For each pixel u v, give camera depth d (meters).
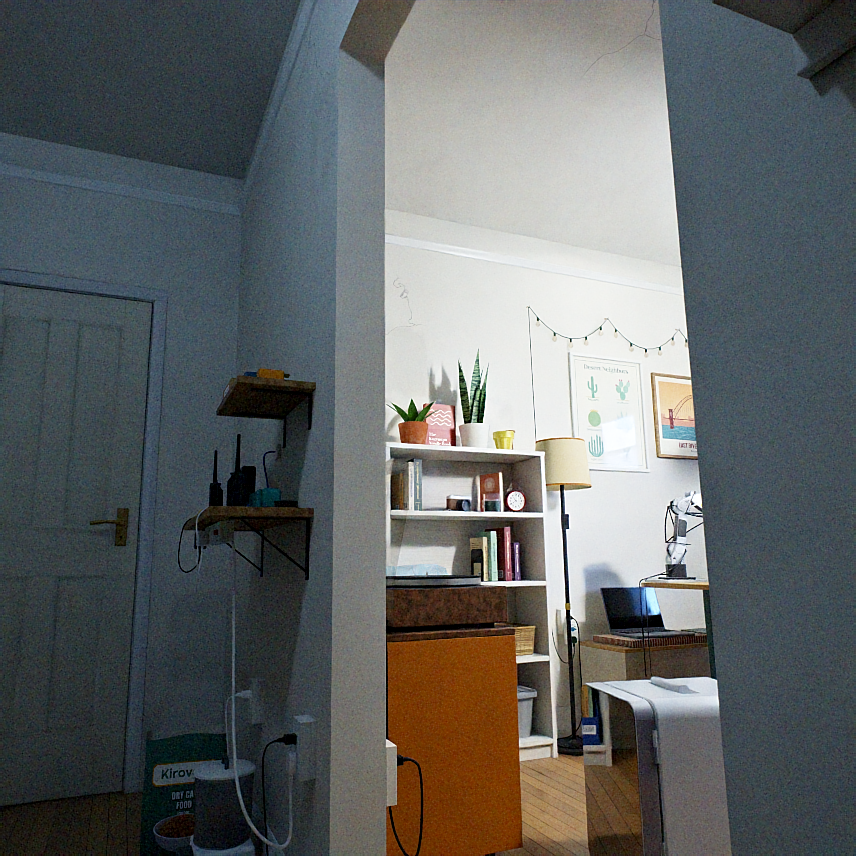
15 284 2.808
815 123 0.472
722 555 0.523
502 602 1.827
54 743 2.590
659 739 1.742
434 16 2.295
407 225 3.565
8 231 2.820
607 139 2.978
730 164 0.539
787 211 0.489
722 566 0.522
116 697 2.695
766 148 0.509
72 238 2.912
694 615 3.854
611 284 4.038
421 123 2.853
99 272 2.931
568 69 2.551
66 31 2.338
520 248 3.824
